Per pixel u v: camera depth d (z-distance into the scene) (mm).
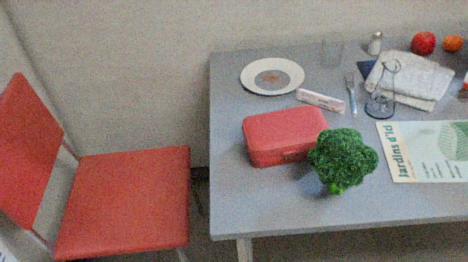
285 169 965
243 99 1180
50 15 1304
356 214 855
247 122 991
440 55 1270
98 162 1413
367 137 1024
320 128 954
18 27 1328
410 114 1076
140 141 1716
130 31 1357
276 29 1376
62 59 1420
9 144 1050
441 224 1642
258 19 1347
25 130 1132
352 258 1561
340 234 1644
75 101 1552
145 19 1329
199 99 1572
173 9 1309
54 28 1337
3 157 1016
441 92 1103
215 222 868
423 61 1200
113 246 1155
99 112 1595
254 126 978
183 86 1525
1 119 1040
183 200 1259
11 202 1010
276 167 972
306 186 922
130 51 1410
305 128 958
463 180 895
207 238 1678
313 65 1283
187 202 1255
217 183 949
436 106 1092
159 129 1673
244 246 976
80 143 1708
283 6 1319
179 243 1152
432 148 973
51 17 1309
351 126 1059
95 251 1150
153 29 1355
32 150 1145
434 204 859
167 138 1711
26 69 1384
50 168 1217
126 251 1155
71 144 1697
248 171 969
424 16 1367
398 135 1015
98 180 1350
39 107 1228
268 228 846
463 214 836
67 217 1244
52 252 1153
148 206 1252
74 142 1703
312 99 1117
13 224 1229
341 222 843
